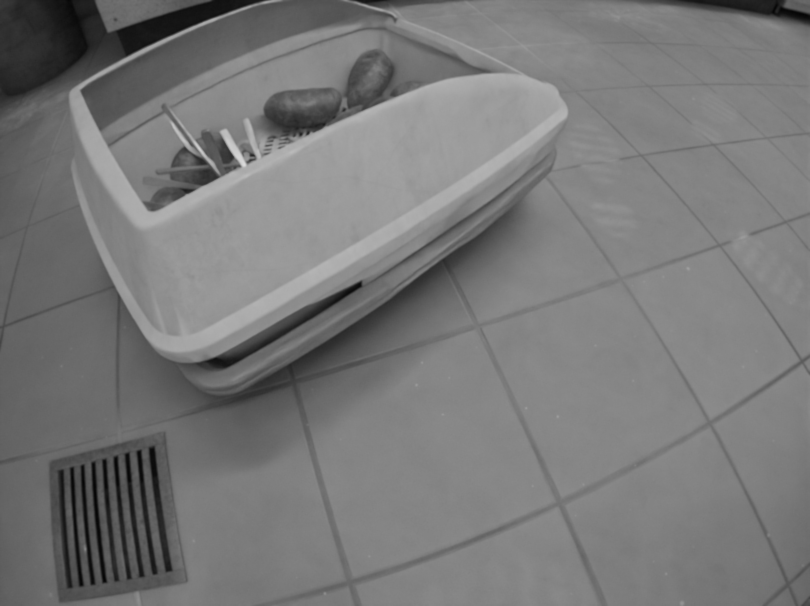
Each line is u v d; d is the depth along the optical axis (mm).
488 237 533
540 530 354
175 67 426
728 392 417
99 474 372
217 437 401
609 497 367
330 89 545
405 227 327
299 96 520
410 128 301
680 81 794
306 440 401
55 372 433
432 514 365
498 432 405
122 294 297
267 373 342
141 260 242
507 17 925
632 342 454
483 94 333
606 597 318
